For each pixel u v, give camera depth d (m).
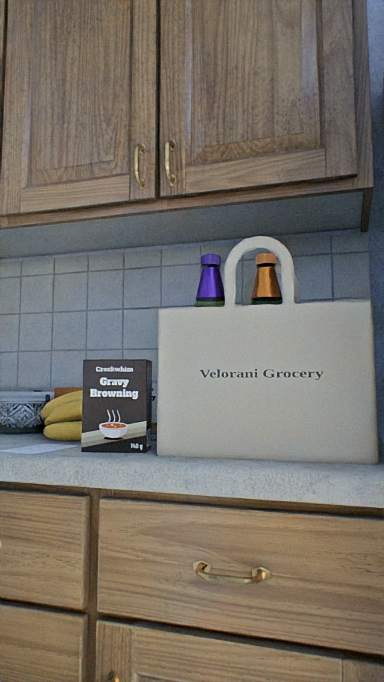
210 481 0.643
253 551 0.632
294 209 1.102
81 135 1.128
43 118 1.165
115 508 0.693
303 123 0.978
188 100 1.060
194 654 0.641
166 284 1.366
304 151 0.971
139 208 1.087
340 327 0.685
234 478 0.635
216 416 0.718
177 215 1.143
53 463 0.714
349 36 0.966
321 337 0.690
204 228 1.238
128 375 0.774
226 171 1.014
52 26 1.184
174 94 1.067
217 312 0.733
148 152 1.071
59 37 1.175
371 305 0.679
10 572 0.732
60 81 1.161
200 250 1.346
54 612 0.708
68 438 0.910
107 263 1.427
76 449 0.802
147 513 0.679
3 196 1.173
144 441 0.761
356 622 0.588
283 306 0.709
